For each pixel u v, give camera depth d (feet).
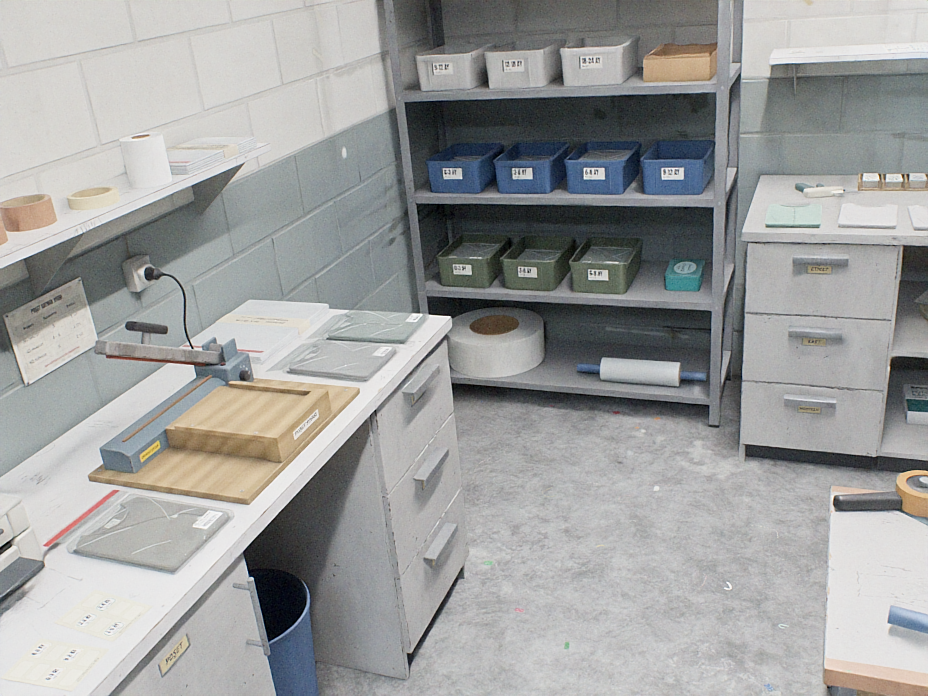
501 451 11.400
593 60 10.241
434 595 8.320
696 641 8.137
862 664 5.318
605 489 10.435
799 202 10.226
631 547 9.432
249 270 8.806
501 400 12.635
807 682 7.597
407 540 7.668
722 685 7.649
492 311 13.261
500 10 11.728
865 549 6.251
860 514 6.609
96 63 6.814
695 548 9.324
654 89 10.026
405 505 7.579
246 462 5.983
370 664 8.105
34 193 6.371
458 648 8.325
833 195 10.240
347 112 10.346
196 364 6.656
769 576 8.835
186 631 4.988
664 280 11.631
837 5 10.385
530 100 12.080
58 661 4.487
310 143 9.664
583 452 11.205
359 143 10.658
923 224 9.027
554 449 11.330
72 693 4.284
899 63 10.412
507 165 11.097
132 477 5.939
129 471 5.985
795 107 10.985
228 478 5.820
